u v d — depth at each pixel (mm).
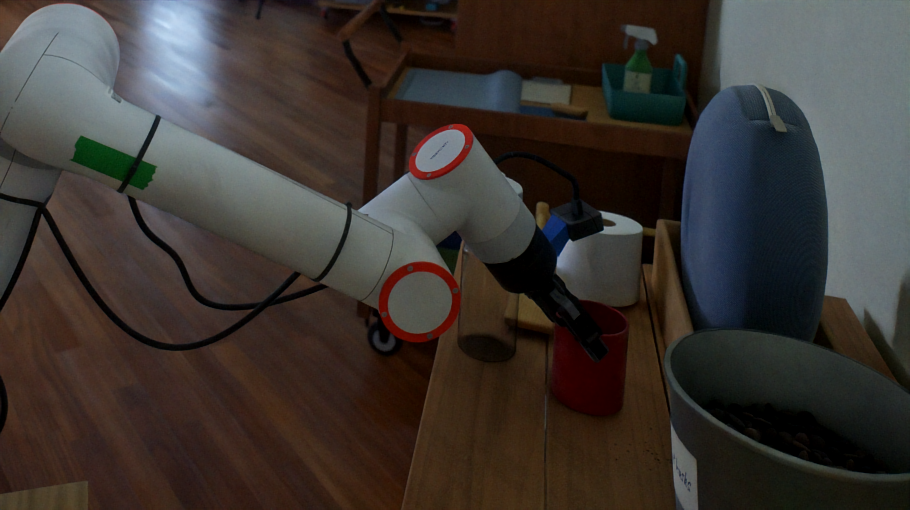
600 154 3132
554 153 3167
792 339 1014
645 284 1474
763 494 853
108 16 6912
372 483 2259
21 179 1001
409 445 2393
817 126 1748
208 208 893
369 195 2642
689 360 999
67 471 2266
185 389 2571
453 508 988
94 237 3418
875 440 959
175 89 5203
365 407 2527
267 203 905
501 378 1207
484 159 1046
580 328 1076
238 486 2232
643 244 3150
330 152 4340
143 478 2248
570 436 1109
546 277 1090
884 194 1408
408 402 2557
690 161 1333
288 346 2784
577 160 3153
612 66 2921
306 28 6791
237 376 2634
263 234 906
